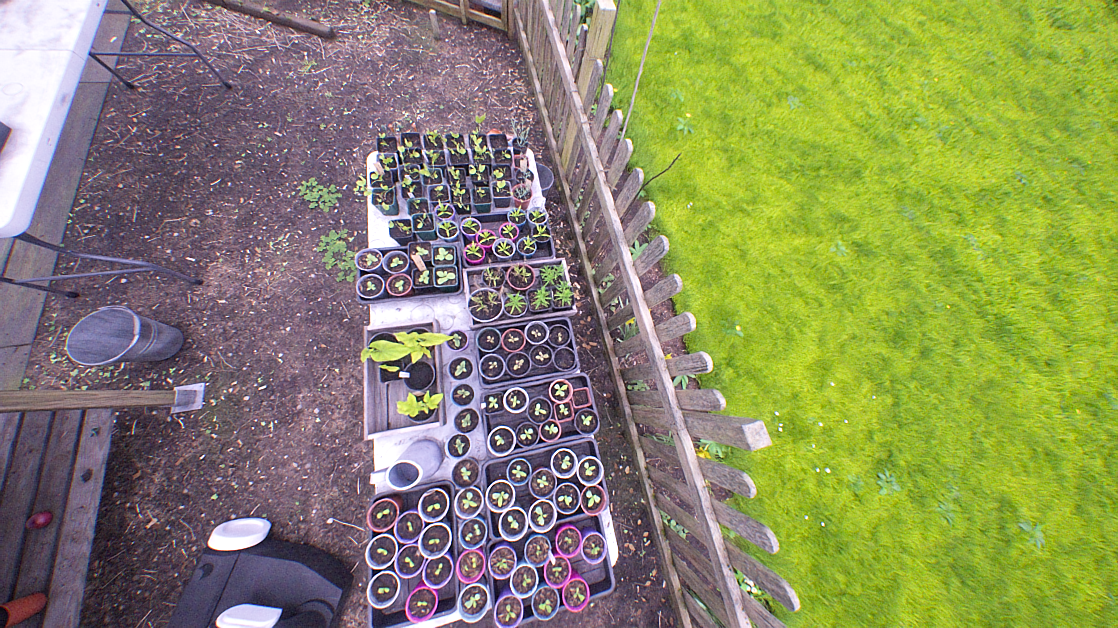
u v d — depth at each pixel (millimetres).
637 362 1925
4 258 1541
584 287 2037
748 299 2223
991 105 3672
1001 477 2072
